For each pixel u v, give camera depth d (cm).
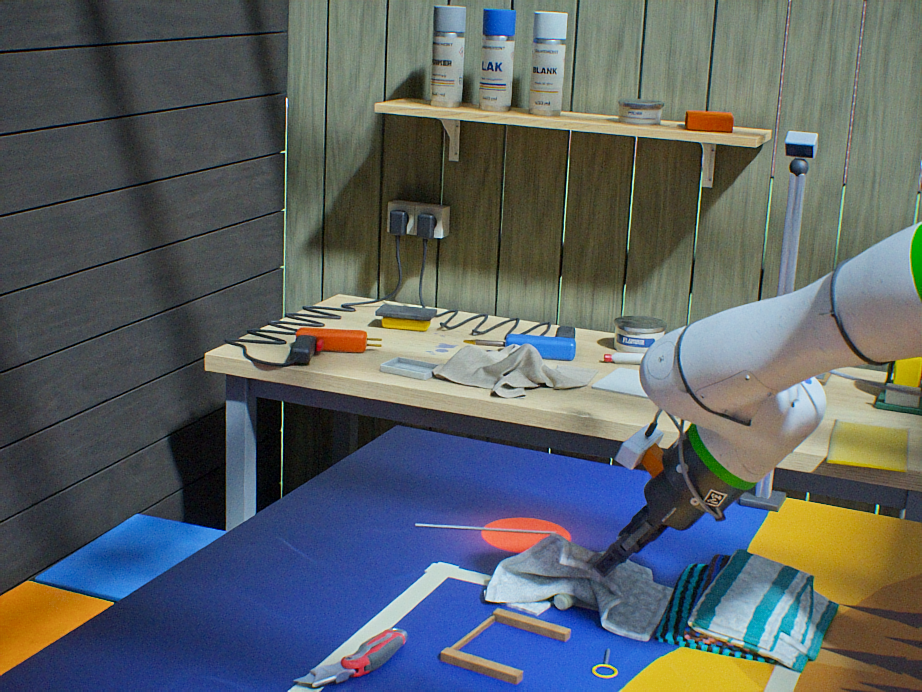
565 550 175.7
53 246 252.0
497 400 255.7
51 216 250.2
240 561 187.7
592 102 297.2
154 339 286.7
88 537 274.7
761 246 290.7
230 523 287.1
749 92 284.4
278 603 176.3
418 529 200.9
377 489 215.0
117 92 263.2
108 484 278.6
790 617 171.5
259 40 308.5
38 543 260.0
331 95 319.2
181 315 294.9
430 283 320.8
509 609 177.6
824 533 206.1
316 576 184.3
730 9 282.0
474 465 227.0
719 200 291.7
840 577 191.4
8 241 240.4
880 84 274.8
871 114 276.7
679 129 277.0
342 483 216.7
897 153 276.6
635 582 181.1
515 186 307.8
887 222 280.3
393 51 311.1
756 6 280.0
